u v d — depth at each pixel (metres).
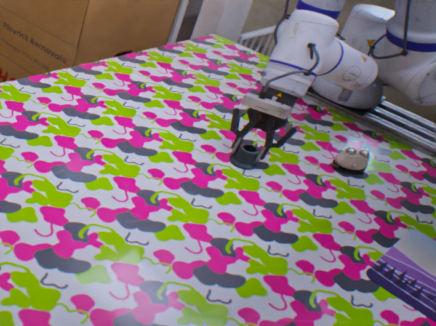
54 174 0.916
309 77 0.973
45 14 1.757
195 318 0.631
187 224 0.824
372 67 1.031
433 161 1.091
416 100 1.041
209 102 1.259
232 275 0.717
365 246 0.795
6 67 1.999
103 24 1.691
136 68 1.394
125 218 0.824
